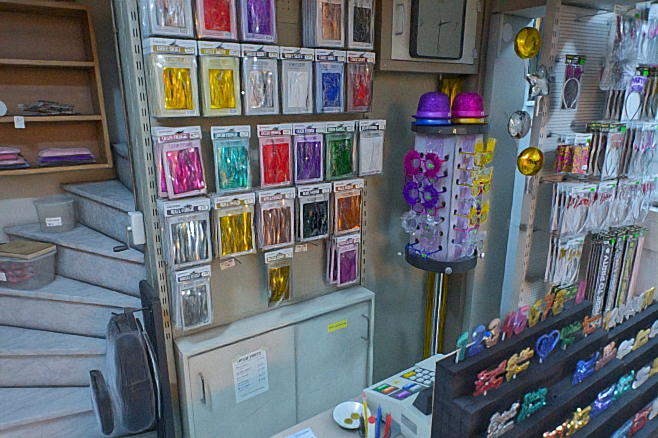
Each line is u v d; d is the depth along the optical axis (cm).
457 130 183.4
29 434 184.3
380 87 216.6
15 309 209.9
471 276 263.2
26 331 207.7
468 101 195.0
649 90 217.3
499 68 232.9
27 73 222.4
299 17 184.7
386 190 233.9
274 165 170.4
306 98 171.5
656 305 144.7
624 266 235.0
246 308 192.1
